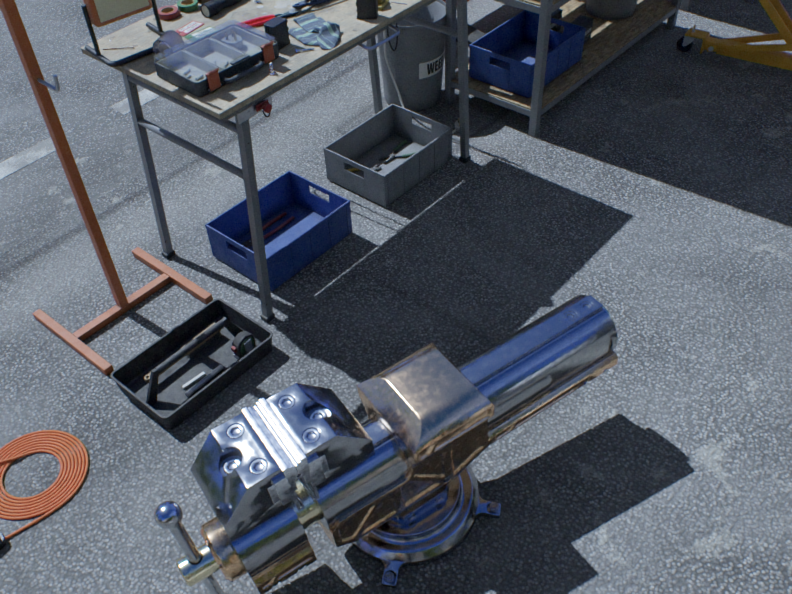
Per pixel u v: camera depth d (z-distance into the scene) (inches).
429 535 78.24
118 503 85.58
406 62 130.45
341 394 94.59
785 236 110.41
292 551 70.44
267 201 116.11
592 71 135.53
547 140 129.51
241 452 63.59
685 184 119.66
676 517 81.25
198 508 84.67
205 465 65.22
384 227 115.98
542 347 77.38
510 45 140.45
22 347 102.54
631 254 109.35
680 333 98.78
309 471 63.84
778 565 77.15
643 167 123.14
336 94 142.81
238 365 95.55
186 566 68.20
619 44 140.91
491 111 136.41
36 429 93.12
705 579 76.52
